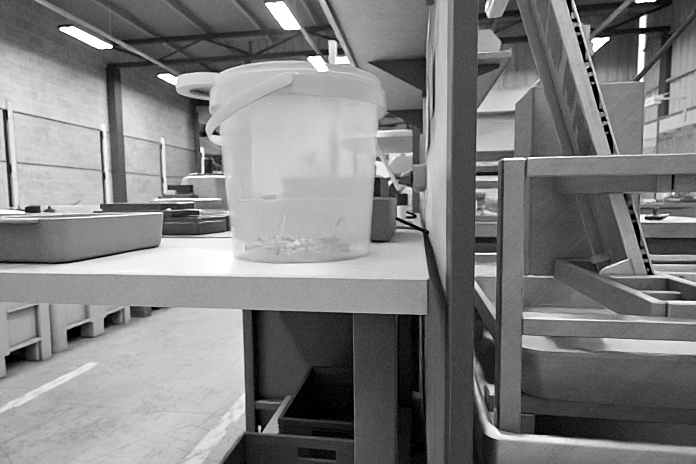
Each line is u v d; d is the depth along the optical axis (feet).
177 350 9.564
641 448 1.215
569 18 1.709
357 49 3.948
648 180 1.299
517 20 38.362
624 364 1.356
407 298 1.246
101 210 2.914
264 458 3.772
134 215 1.941
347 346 5.639
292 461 3.733
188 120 55.164
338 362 5.676
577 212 2.215
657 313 1.278
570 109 1.960
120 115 41.261
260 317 5.797
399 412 5.300
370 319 1.369
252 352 5.697
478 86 4.931
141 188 45.807
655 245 3.816
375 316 1.365
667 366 1.337
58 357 9.220
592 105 1.720
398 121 7.341
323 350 5.695
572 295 2.616
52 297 1.430
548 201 2.232
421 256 1.687
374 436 1.397
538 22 2.019
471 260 1.145
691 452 1.195
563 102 2.022
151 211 2.800
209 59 39.140
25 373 8.375
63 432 6.204
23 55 32.122
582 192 1.816
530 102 2.228
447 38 1.286
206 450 5.707
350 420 5.041
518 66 38.882
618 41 37.588
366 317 1.370
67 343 10.133
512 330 1.284
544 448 1.251
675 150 16.233
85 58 38.086
